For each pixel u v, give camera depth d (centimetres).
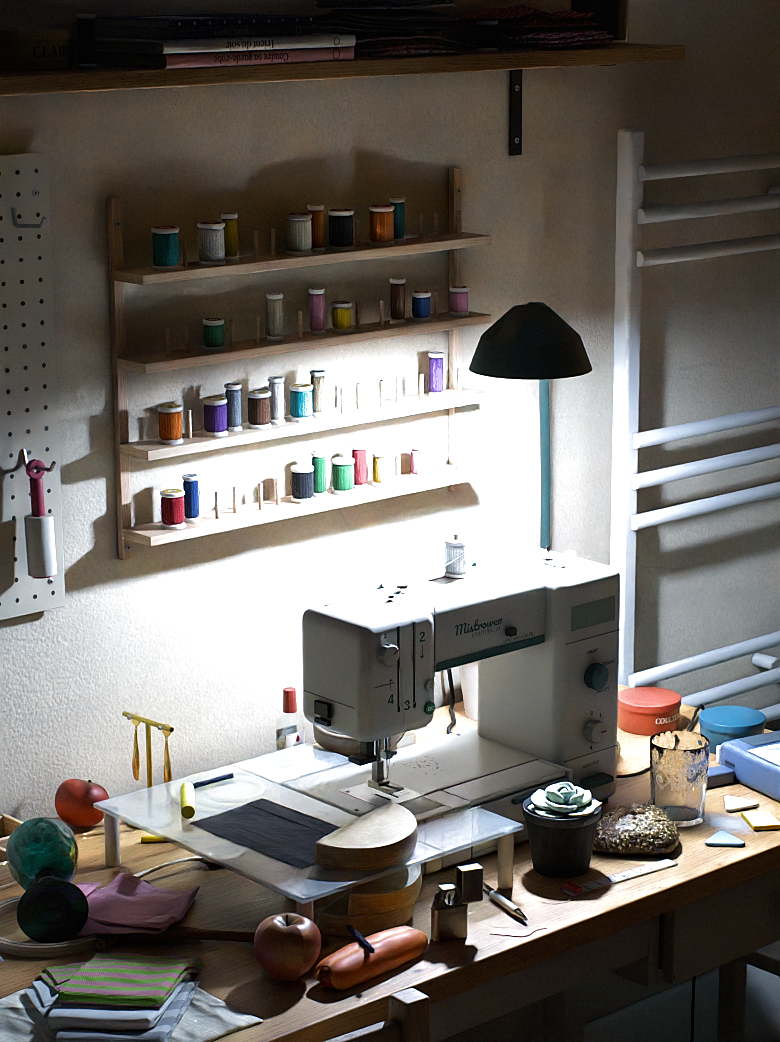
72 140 274.6
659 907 264.6
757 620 375.4
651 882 266.6
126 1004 230.9
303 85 295.8
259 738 310.0
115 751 294.5
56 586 282.0
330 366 306.9
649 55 304.5
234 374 296.6
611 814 278.1
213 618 301.2
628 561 341.0
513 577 280.0
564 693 281.7
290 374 302.6
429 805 270.4
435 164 312.8
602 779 285.7
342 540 313.6
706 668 369.0
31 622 282.7
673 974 271.7
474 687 320.5
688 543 360.8
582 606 280.8
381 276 310.0
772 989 392.8
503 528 333.4
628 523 339.5
